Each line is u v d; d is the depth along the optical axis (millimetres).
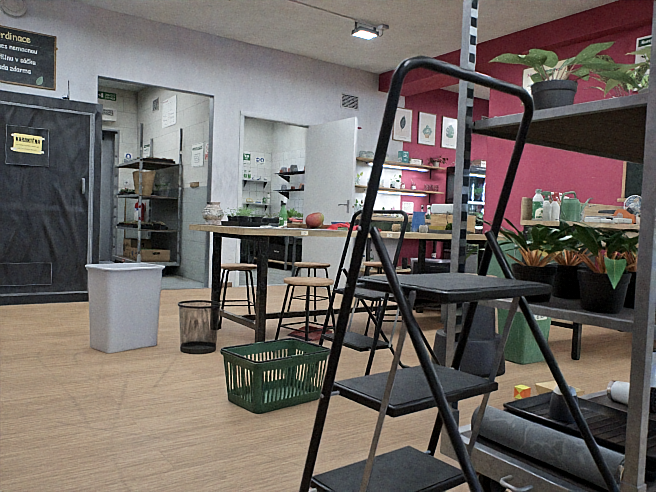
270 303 5408
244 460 1872
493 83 1127
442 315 4697
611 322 1256
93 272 3284
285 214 3837
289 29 5973
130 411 2294
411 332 979
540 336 1187
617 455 1291
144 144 8971
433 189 8320
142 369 2924
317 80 7054
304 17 5604
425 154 8186
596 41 5209
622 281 1328
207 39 6207
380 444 2053
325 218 6715
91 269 3298
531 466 1421
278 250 9399
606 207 4438
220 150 6371
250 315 3786
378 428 1074
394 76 979
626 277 1332
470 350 3030
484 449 1518
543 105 1505
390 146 7798
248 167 10526
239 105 6471
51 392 2495
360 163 7518
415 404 1085
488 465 1493
